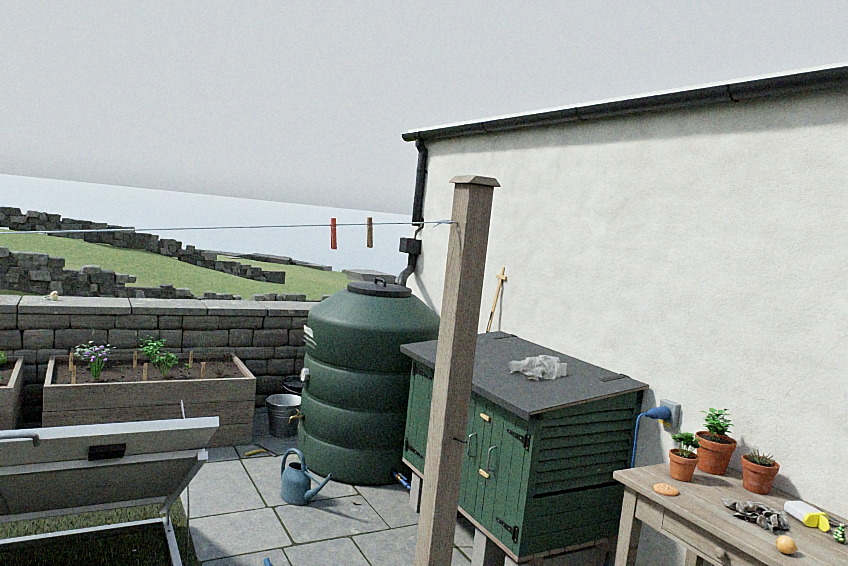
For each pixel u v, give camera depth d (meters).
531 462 2.712
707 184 2.738
